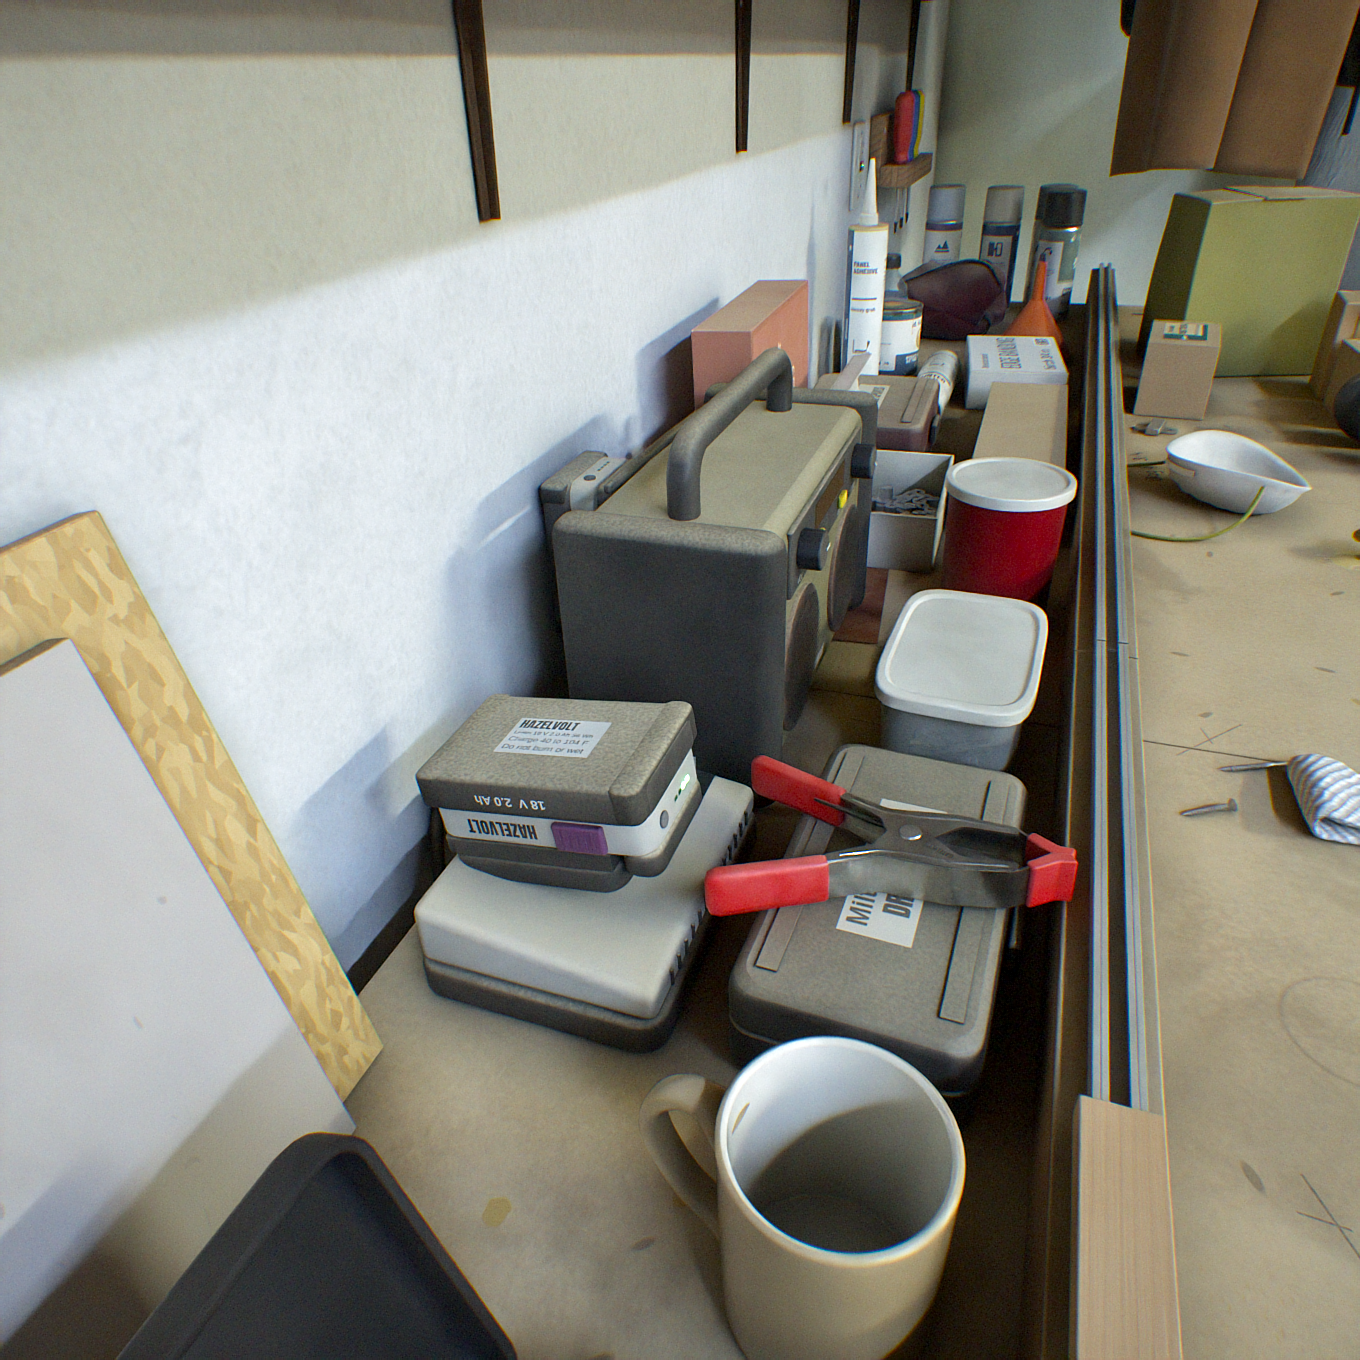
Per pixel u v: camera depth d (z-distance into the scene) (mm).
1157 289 1415
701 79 852
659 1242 388
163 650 371
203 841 382
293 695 479
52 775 318
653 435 873
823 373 1490
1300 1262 373
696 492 555
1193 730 667
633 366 808
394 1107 443
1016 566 753
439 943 473
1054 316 1700
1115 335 1358
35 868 312
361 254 477
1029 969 497
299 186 432
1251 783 617
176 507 396
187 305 386
